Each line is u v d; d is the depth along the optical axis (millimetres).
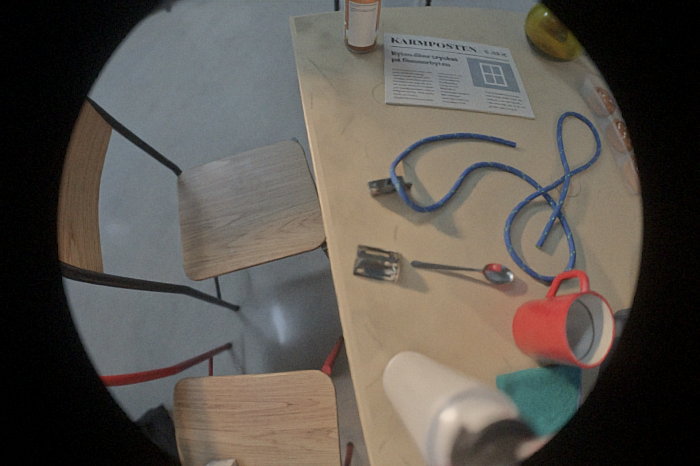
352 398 910
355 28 418
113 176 1198
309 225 653
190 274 603
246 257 622
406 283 329
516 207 362
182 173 697
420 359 250
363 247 338
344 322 312
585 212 371
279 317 1002
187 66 1471
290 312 1009
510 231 357
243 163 710
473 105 429
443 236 352
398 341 306
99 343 924
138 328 962
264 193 681
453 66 462
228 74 1441
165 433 723
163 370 494
